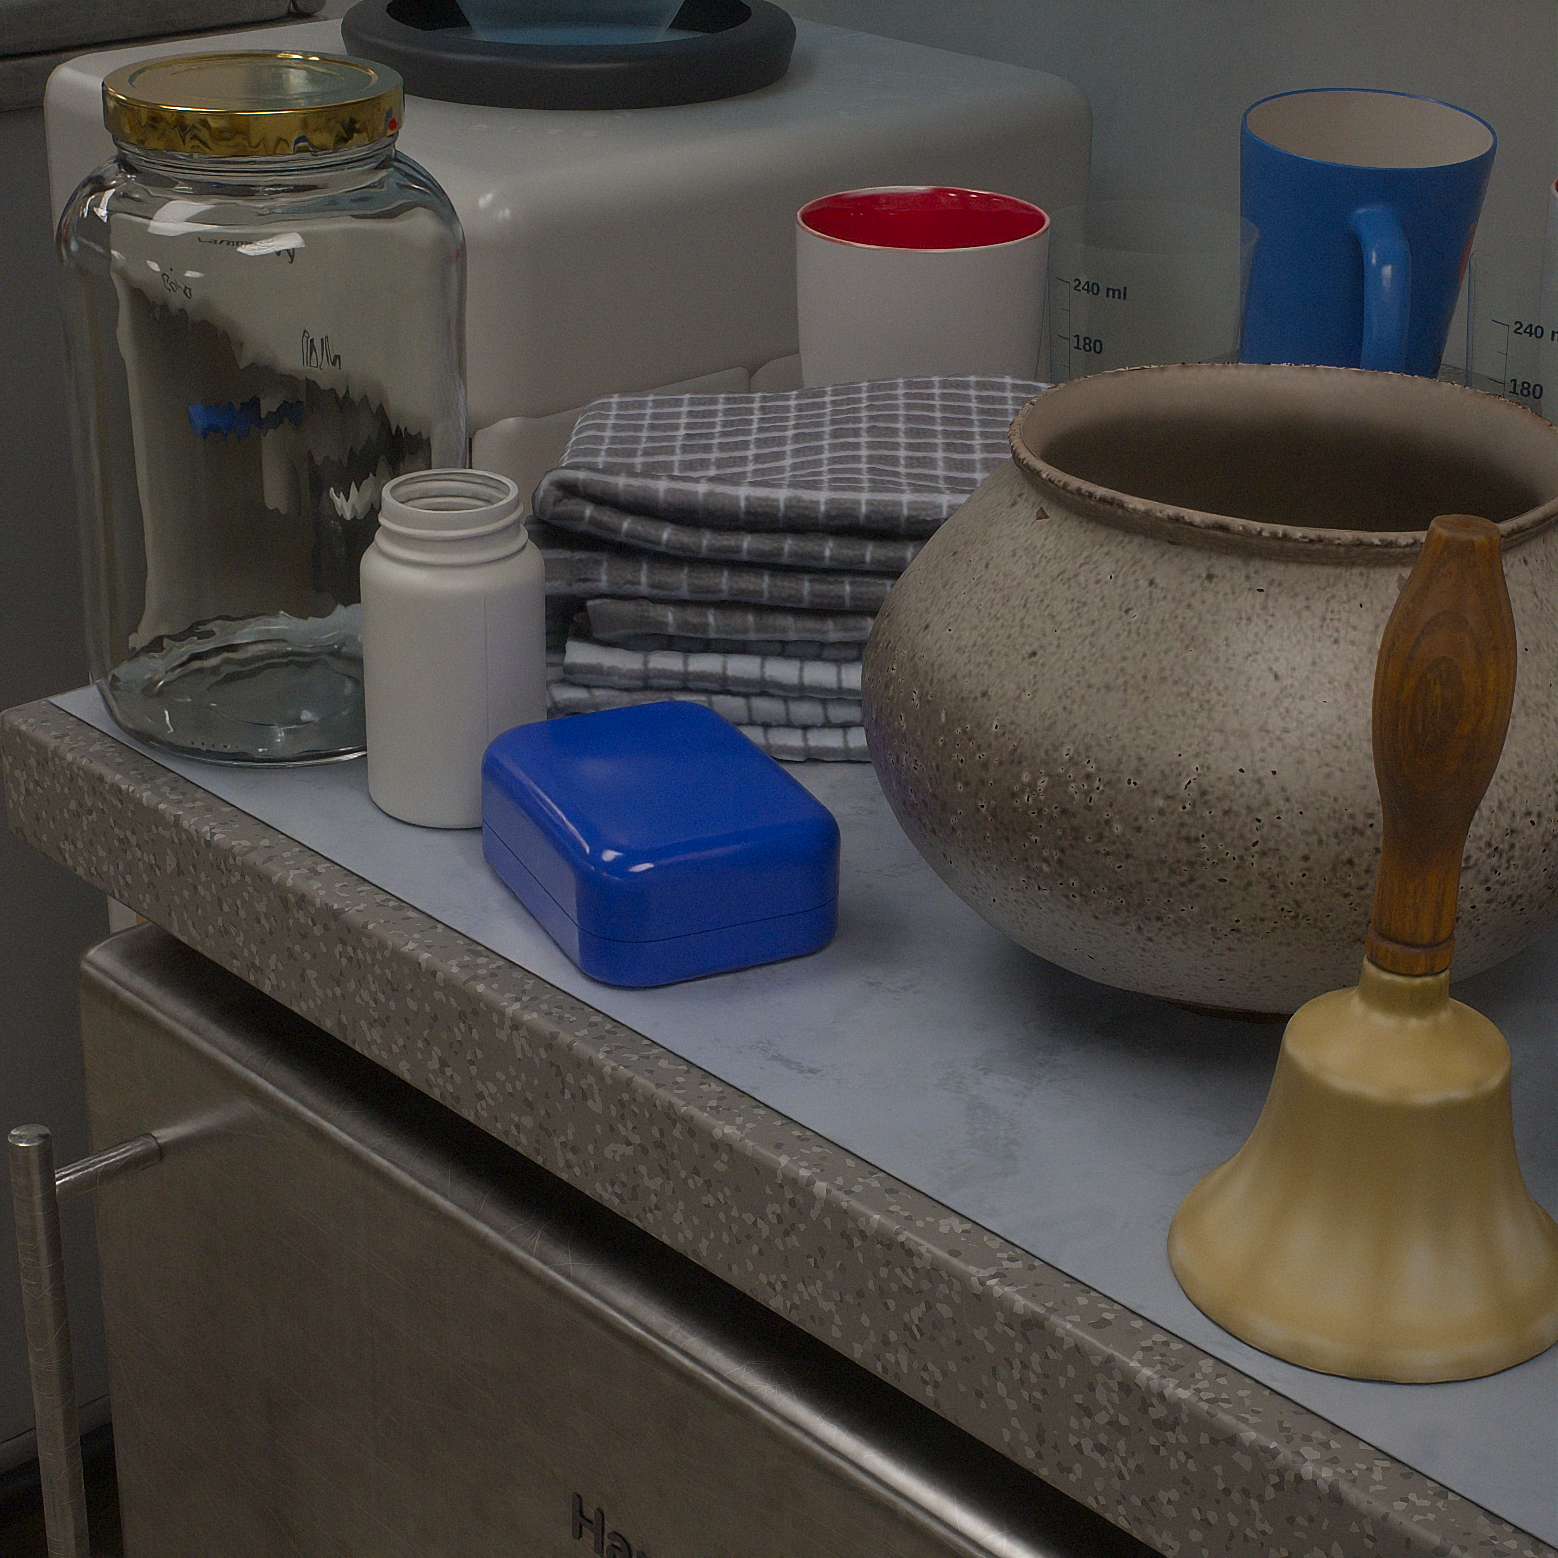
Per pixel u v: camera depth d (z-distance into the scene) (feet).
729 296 3.751
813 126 3.822
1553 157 3.781
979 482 2.804
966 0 4.418
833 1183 2.109
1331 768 2.030
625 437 2.951
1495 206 3.862
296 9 5.128
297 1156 2.636
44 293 4.980
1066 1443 1.987
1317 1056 1.921
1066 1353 1.963
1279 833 2.033
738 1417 2.259
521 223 3.497
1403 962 1.901
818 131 3.813
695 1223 2.226
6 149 4.848
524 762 2.455
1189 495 2.495
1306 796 2.029
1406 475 2.410
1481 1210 1.923
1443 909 1.890
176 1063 2.752
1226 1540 1.900
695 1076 2.238
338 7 5.533
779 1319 2.322
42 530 5.122
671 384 3.737
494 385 3.562
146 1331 2.953
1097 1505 1.982
